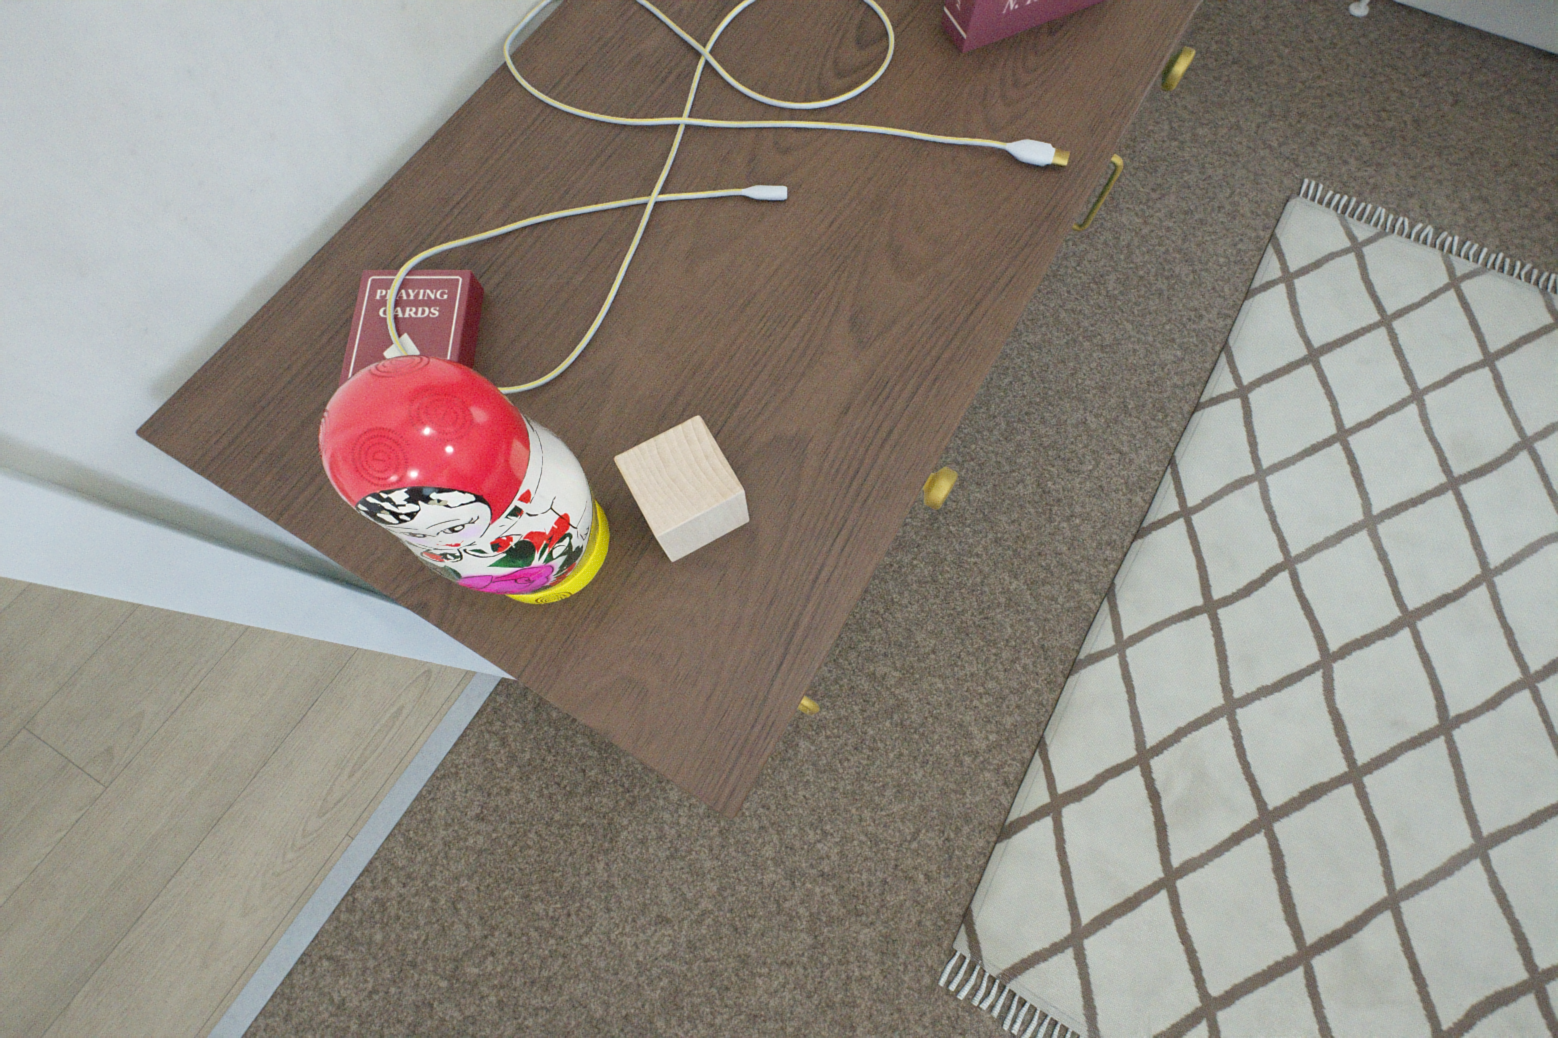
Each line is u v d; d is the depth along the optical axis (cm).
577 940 97.7
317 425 39.6
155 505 45.1
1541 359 127.2
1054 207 44.7
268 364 40.9
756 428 39.6
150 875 100.5
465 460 23.1
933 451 39.2
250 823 102.6
